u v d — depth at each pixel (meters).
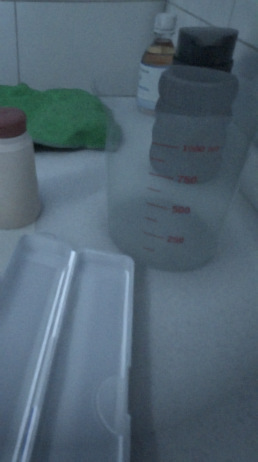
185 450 0.223
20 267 0.314
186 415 0.235
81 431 0.221
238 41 0.460
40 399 0.222
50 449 0.215
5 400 0.232
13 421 0.224
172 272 0.322
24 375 0.244
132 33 0.787
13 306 0.282
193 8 0.610
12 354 0.253
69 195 0.413
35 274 0.310
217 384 0.250
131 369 0.254
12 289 0.295
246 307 0.297
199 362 0.261
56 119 0.506
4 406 0.229
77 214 0.384
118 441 0.218
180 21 0.670
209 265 0.331
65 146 0.484
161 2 0.761
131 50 0.803
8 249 0.341
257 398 0.246
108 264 0.322
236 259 0.338
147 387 0.246
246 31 0.443
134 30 0.785
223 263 0.333
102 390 0.237
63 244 0.325
